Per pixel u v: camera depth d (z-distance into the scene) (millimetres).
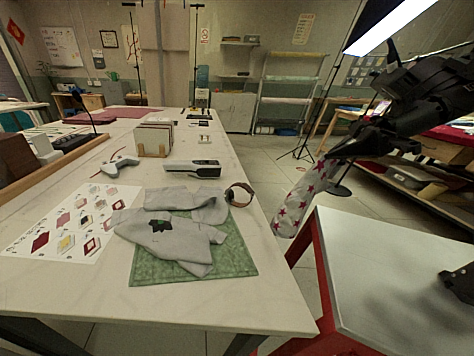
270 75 3552
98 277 301
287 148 3254
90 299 271
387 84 261
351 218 399
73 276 302
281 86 3658
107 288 286
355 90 3630
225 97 3548
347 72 3454
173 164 578
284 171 2404
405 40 3128
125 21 3177
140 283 291
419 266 297
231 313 260
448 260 308
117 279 299
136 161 677
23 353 764
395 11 1462
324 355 271
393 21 1585
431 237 355
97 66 3593
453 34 3049
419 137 1532
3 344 787
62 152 682
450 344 207
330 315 249
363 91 3633
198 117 1569
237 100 3570
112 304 266
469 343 209
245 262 330
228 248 356
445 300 250
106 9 3094
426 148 1481
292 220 422
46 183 560
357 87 3583
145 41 2027
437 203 1455
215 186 571
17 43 3128
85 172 631
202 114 1778
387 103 1793
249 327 246
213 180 606
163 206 441
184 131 1172
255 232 401
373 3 1592
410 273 285
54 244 357
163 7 1852
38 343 488
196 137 1056
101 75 3714
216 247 358
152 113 1751
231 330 255
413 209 1736
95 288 285
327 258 307
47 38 3376
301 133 3943
